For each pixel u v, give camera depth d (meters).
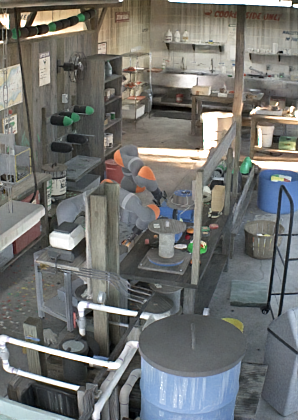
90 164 7.804
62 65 7.454
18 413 2.223
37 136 7.036
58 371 3.248
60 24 7.136
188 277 3.919
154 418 2.359
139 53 12.299
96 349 3.310
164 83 13.571
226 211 5.096
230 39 13.592
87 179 7.947
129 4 12.438
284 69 13.364
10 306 4.819
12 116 6.370
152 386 2.333
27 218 1.508
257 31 13.381
